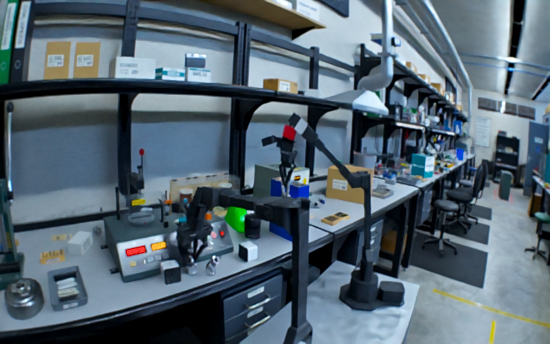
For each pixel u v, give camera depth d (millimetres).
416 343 1688
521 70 4320
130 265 806
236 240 1213
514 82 6006
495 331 1570
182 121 1668
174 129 1636
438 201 3144
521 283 2104
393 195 2119
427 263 2864
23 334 418
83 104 1208
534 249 2657
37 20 910
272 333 922
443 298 2179
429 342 1670
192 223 877
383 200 1966
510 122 7895
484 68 5930
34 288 539
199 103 1735
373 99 2350
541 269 2242
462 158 5461
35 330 453
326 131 2722
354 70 2735
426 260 2936
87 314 597
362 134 2953
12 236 631
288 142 1077
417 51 4565
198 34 1651
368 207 1076
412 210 2654
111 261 889
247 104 1710
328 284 1248
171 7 1486
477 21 3473
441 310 2014
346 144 3014
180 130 1666
